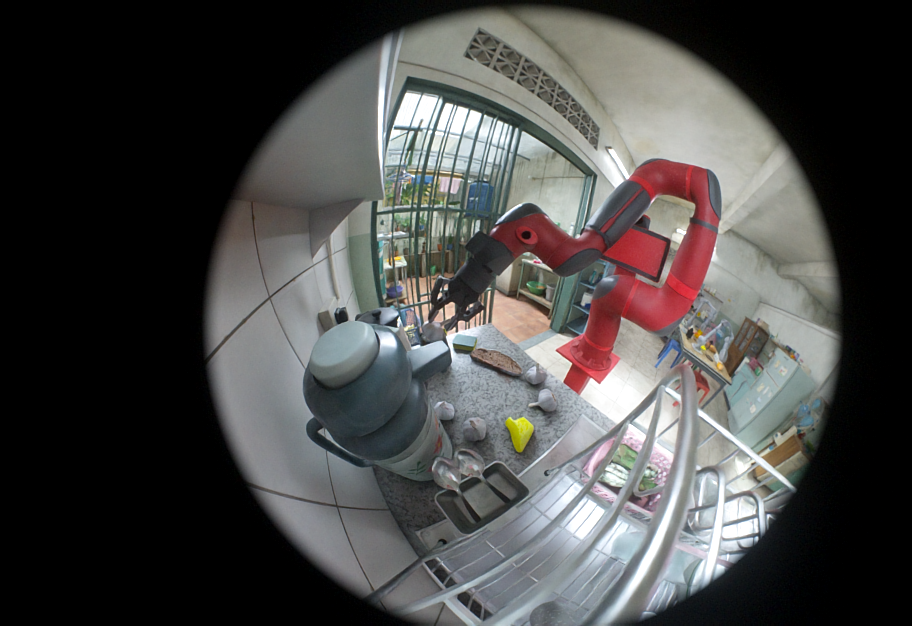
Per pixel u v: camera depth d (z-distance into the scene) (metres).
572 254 0.297
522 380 0.497
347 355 0.078
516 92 0.327
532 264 2.590
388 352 0.118
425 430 0.145
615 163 1.305
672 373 0.077
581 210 1.566
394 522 0.080
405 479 0.176
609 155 1.161
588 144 0.913
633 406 1.357
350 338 0.092
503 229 0.294
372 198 0.193
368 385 0.084
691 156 0.601
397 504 0.120
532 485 0.233
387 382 0.098
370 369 0.094
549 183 2.289
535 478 0.248
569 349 0.715
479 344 0.606
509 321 2.404
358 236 0.430
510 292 3.104
